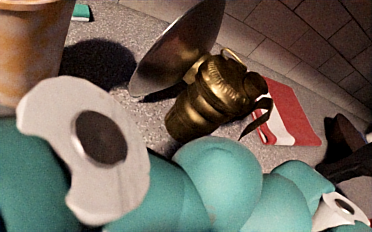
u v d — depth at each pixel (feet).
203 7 0.460
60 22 0.325
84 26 0.823
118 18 0.974
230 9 1.157
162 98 0.820
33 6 0.247
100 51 0.791
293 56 1.533
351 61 1.635
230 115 0.565
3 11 0.232
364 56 1.591
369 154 0.902
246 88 0.540
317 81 1.847
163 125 0.747
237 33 1.313
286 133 1.119
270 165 0.930
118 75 0.771
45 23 0.293
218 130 0.880
